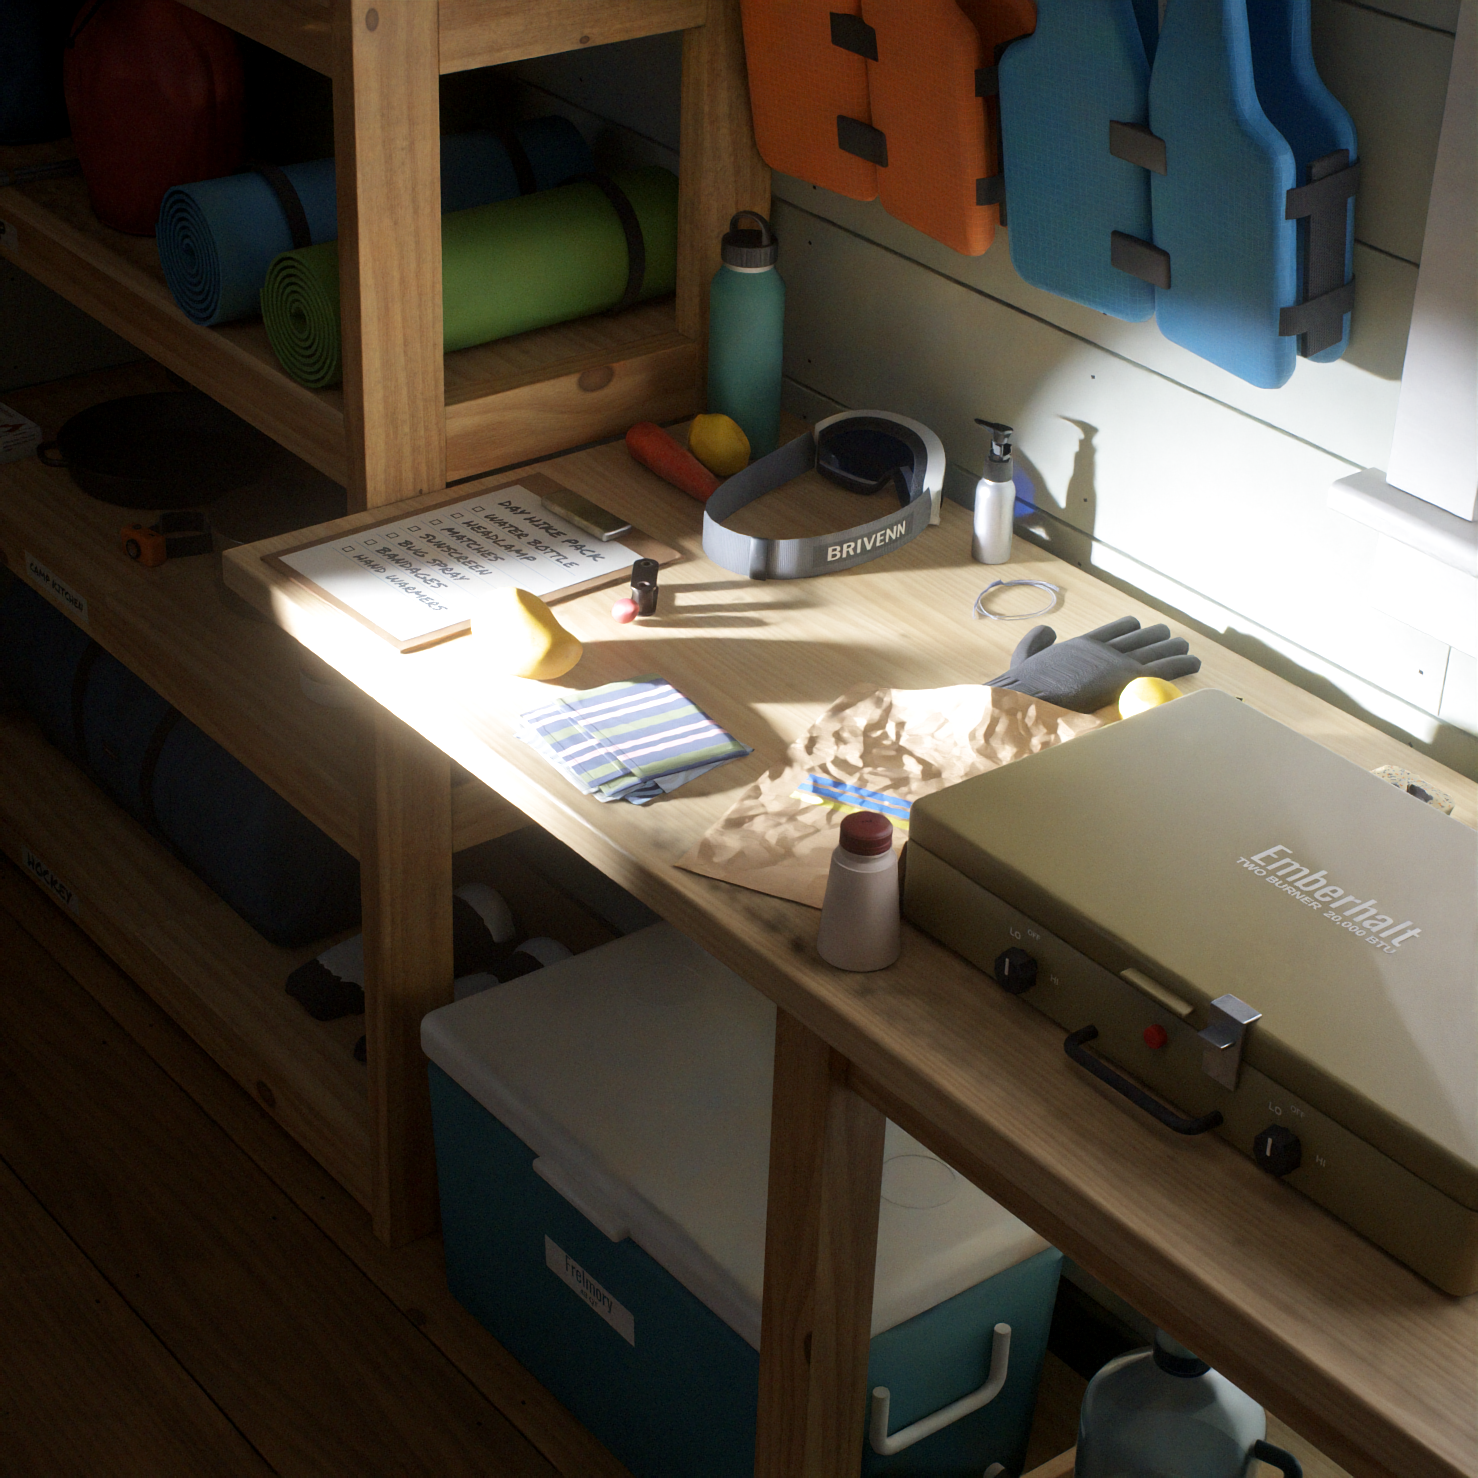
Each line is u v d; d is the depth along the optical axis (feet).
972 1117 6.563
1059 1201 6.391
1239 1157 6.440
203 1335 10.205
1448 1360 5.889
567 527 9.042
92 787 12.724
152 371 12.862
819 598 8.709
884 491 9.373
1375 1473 6.111
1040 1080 6.663
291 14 8.682
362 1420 9.865
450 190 9.832
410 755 9.696
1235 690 8.295
